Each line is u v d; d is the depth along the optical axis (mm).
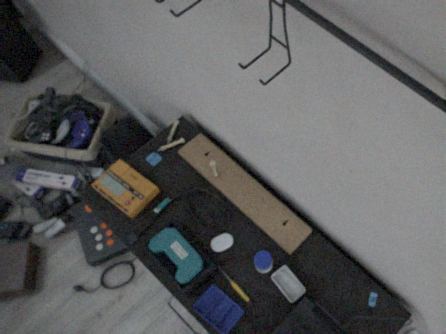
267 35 699
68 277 1698
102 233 1734
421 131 588
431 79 507
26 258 1650
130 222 1175
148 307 1662
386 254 999
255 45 750
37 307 1641
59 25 1844
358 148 745
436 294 953
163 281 1108
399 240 892
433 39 463
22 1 2075
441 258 813
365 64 573
